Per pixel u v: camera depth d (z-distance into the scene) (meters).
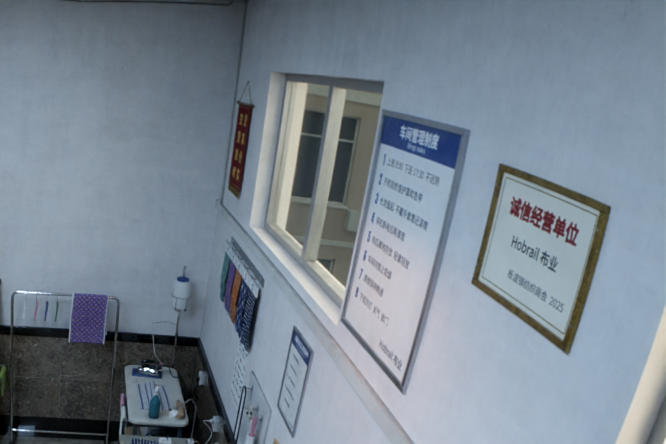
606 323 1.149
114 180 5.153
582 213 1.195
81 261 5.490
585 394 1.220
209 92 4.809
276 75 3.738
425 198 1.924
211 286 5.455
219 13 4.487
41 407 6.159
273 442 3.484
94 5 4.438
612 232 1.109
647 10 0.906
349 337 2.559
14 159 5.034
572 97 1.176
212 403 5.101
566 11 1.131
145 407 5.161
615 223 1.096
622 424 1.101
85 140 4.981
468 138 1.653
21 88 4.749
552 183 1.280
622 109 1.019
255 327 4.009
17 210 5.247
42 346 5.850
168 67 4.704
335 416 2.677
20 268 5.500
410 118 1.974
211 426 5.094
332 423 2.707
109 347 5.878
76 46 4.599
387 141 2.181
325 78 3.060
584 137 1.159
